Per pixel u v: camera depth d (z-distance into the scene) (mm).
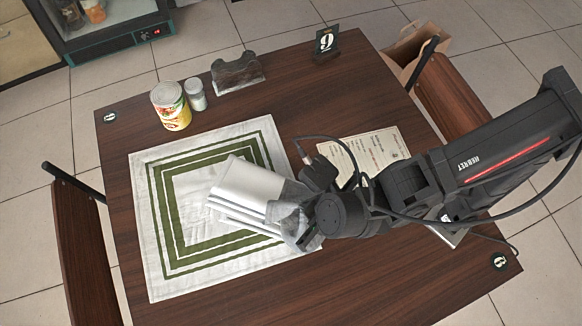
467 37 2130
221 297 699
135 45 2023
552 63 2051
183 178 822
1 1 1453
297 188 765
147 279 711
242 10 2221
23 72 1833
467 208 618
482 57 2049
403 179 461
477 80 1958
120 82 1941
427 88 1004
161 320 674
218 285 710
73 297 630
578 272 1430
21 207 1576
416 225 771
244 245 749
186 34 2119
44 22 1624
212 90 946
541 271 1441
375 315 683
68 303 615
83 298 658
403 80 1580
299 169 835
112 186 812
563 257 1467
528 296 1391
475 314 1366
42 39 1729
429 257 737
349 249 747
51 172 751
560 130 398
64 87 1933
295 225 720
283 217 693
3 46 1646
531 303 1376
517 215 1570
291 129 888
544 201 1602
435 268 726
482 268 723
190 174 827
